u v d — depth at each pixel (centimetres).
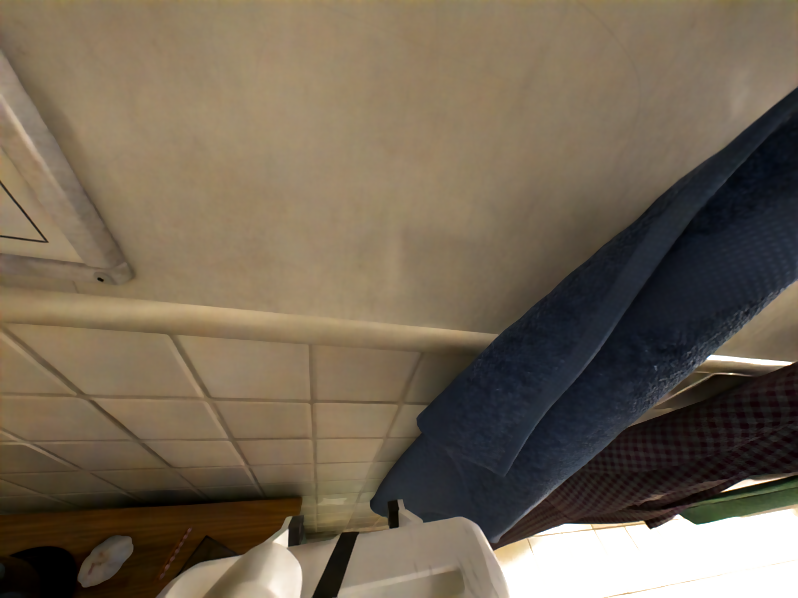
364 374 23.7
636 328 12.8
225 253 14.1
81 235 11.6
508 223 14.6
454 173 12.5
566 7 9.0
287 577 7.5
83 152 10.5
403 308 18.4
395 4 8.6
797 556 129.1
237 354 20.0
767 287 9.9
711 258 10.5
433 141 11.4
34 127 9.4
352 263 15.4
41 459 29.1
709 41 10.0
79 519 36.8
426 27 9.0
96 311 15.1
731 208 9.9
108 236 12.6
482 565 13.2
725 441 25.8
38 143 9.6
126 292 15.2
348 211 13.2
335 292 16.8
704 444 27.0
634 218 15.1
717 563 118.1
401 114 10.7
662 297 11.8
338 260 15.1
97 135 10.2
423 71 9.8
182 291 15.6
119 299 15.3
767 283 9.8
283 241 14.0
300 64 9.4
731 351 27.5
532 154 12.2
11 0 7.8
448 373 25.0
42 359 18.3
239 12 8.4
